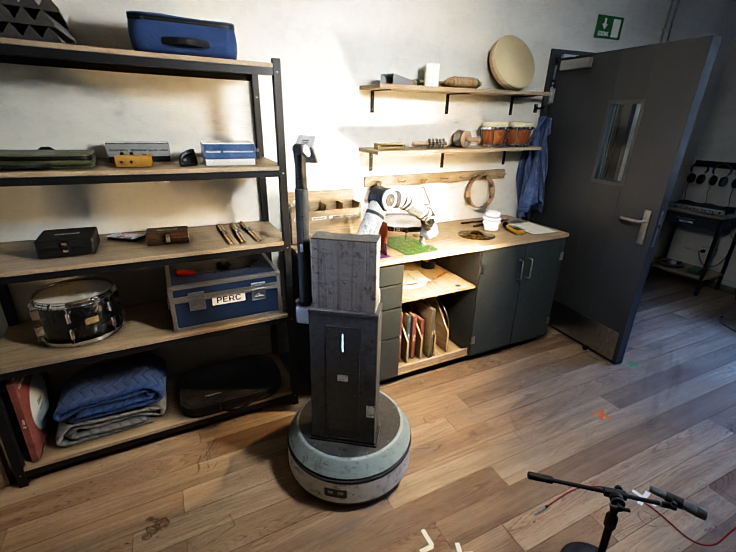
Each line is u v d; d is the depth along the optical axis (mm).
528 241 2747
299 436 1901
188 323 2065
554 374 2847
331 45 2360
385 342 2486
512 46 2811
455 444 2222
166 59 1639
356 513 1833
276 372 2510
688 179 4332
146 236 1967
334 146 2565
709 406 2588
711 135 4216
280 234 2231
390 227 2357
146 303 2351
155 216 2247
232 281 2091
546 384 2739
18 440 2105
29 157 1609
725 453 2235
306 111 2418
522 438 2278
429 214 2078
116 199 2140
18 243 1980
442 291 2602
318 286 1626
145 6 1941
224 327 2123
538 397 2611
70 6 1832
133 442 2113
